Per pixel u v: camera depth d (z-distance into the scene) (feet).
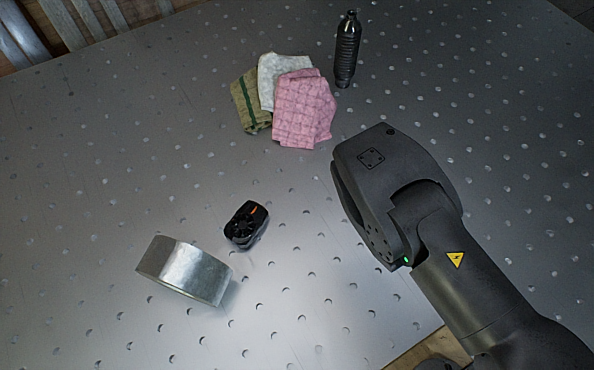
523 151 2.428
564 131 2.498
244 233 2.104
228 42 2.937
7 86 2.745
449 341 1.847
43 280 2.069
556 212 2.223
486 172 2.357
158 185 2.342
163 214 2.248
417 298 1.998
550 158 2.400
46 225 2.223
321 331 1.926
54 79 2.774
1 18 3.435
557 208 2.235
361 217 1.213
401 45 2.899
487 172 2.357
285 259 2.109
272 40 2.941
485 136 2.487
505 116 2.563
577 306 1.971
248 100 2.510
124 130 2.546
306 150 2.451
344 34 2.249
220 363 1.861
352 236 2.168
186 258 1.675
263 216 2.120
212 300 1.730
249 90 2.532
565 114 2.564
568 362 0.845
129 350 1.895
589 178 2.328
